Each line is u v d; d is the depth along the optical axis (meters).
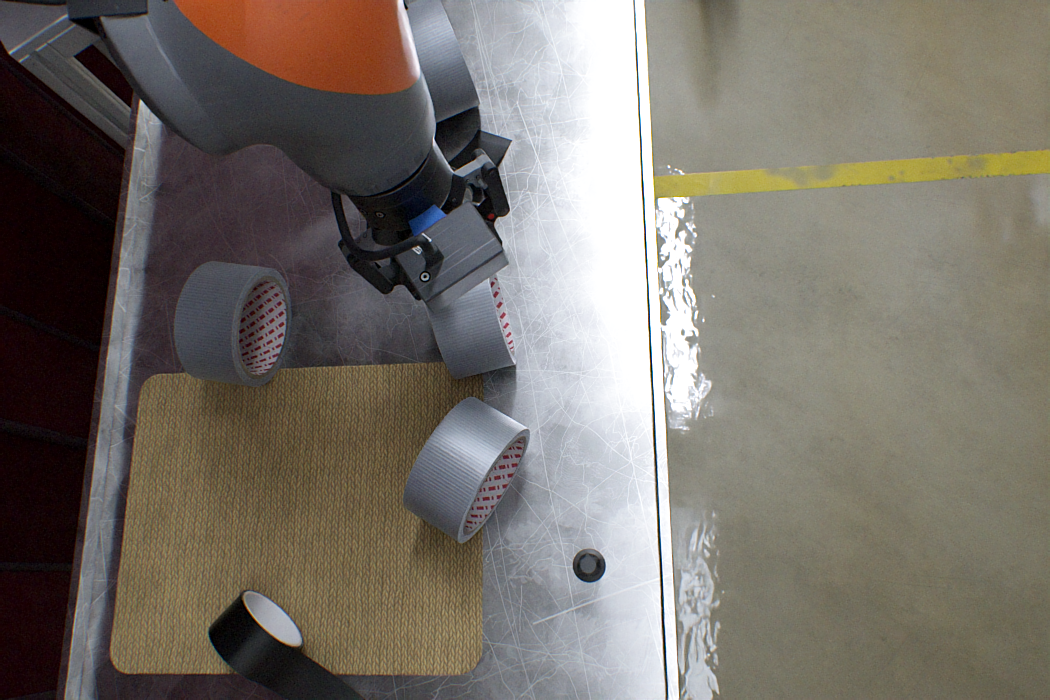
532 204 0.830
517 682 0.718
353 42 0.447
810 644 1.485
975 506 1.508
